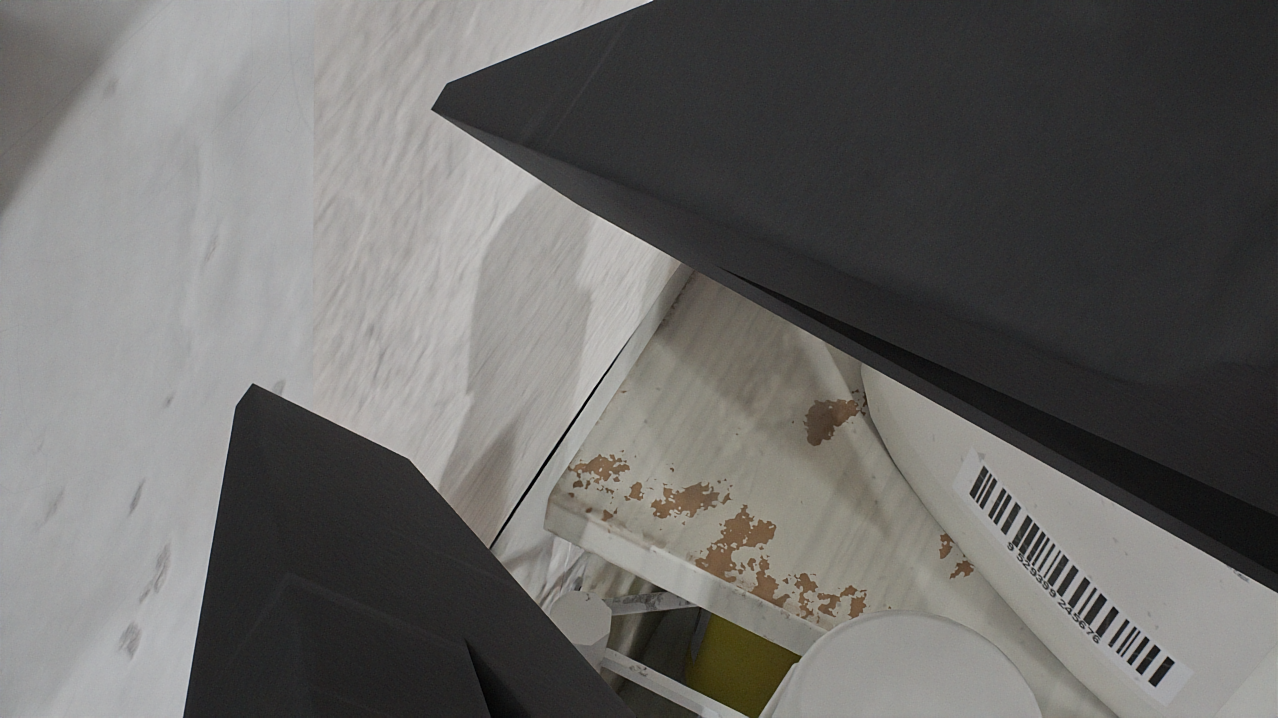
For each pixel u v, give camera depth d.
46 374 0.192
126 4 0.173
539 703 0.081
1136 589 0.420
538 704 0.081
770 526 0.476
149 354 0.214
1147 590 0.418
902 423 0.476
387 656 0.075
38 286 0.182
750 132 0.061
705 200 0.061
